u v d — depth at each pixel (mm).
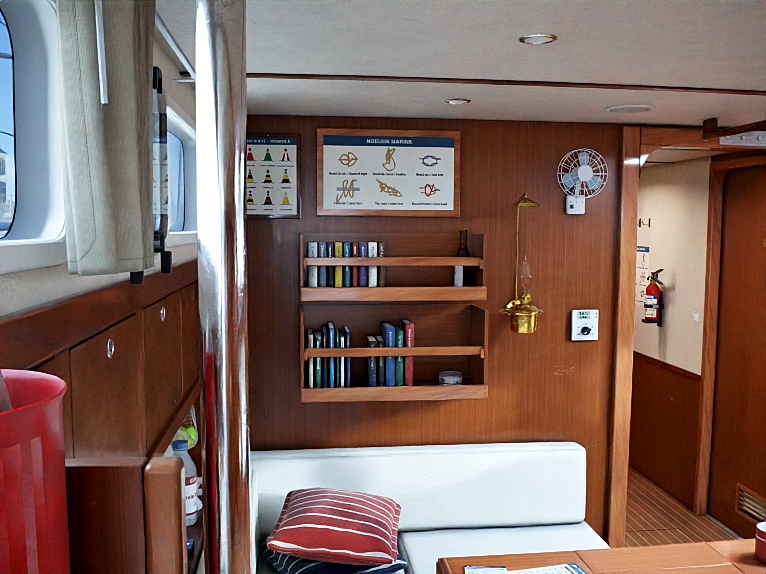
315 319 2647
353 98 2244
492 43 1557
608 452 2836
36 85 931
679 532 3779
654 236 4510
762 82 1913
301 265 2460
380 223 2658
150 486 479
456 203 2658
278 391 2669
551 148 2705
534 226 2723
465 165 2674
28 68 928
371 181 2616
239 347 468
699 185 3987
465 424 2760
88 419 1166
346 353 2472
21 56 925
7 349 713
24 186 941
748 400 3640
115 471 480
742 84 1947
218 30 445
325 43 1566
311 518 2211
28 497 373
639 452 4718
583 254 2754
